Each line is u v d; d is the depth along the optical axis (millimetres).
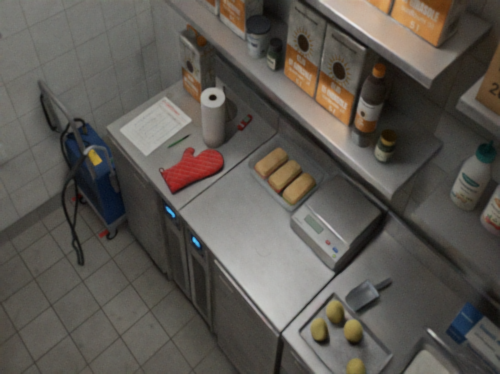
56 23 2630
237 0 1952
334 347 1888
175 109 2560
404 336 1923
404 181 1659
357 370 1765
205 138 2404
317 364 1851
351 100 1710
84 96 2997
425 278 2064
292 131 2390
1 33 2455
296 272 2059
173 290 3008
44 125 2903
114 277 3046
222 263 2075
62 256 3118
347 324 1878
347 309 1966
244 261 2080
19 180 2981
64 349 2796
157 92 3418
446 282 2039
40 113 2842
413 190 1991
